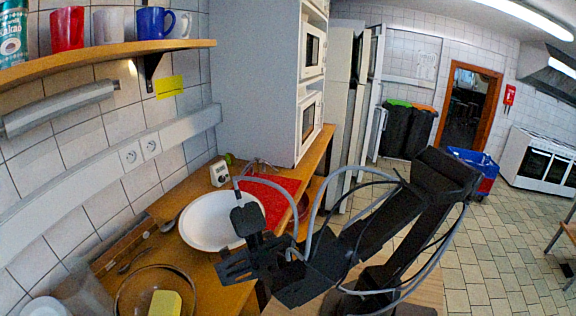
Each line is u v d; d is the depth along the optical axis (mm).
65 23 198
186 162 872
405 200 281
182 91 769
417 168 304
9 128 173
